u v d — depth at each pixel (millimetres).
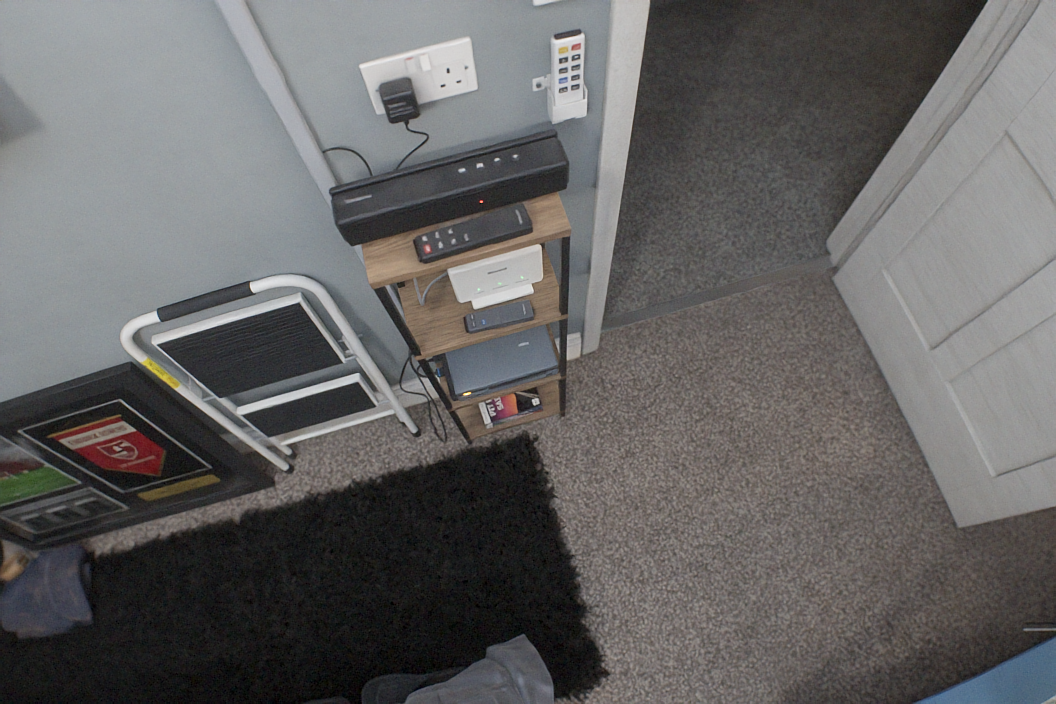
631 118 944
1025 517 1580
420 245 831
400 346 1458
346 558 1581
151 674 1484
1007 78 1057
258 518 1650
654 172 2091
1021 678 1221
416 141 872
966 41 1168
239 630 1525
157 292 997
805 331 1834
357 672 1472
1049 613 1472
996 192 1190
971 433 1447
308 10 638
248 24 614
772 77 2254
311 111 766
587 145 989
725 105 2203
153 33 598
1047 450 1223
